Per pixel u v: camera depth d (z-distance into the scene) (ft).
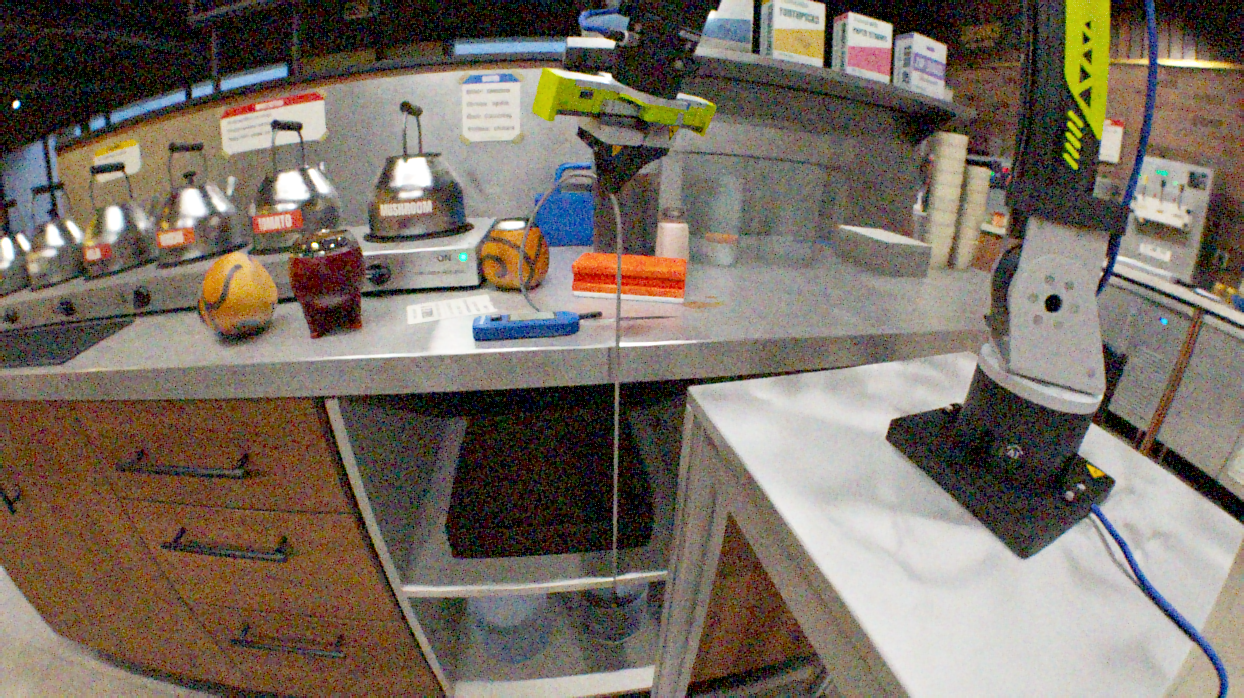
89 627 1.746
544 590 2.099
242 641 1.773
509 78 2.947
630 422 3.507
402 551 2.080
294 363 1.336
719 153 3.438
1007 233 0.808
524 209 3.359
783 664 3.102
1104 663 0.401
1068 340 0.661
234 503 1.569
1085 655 0.427
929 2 10.785
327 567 1.787
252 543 1.667
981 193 2.761
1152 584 0.493
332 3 11.699
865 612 0.595
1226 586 2.392
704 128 1.328
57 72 6.758
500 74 2.923
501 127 3.080
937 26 10.916
